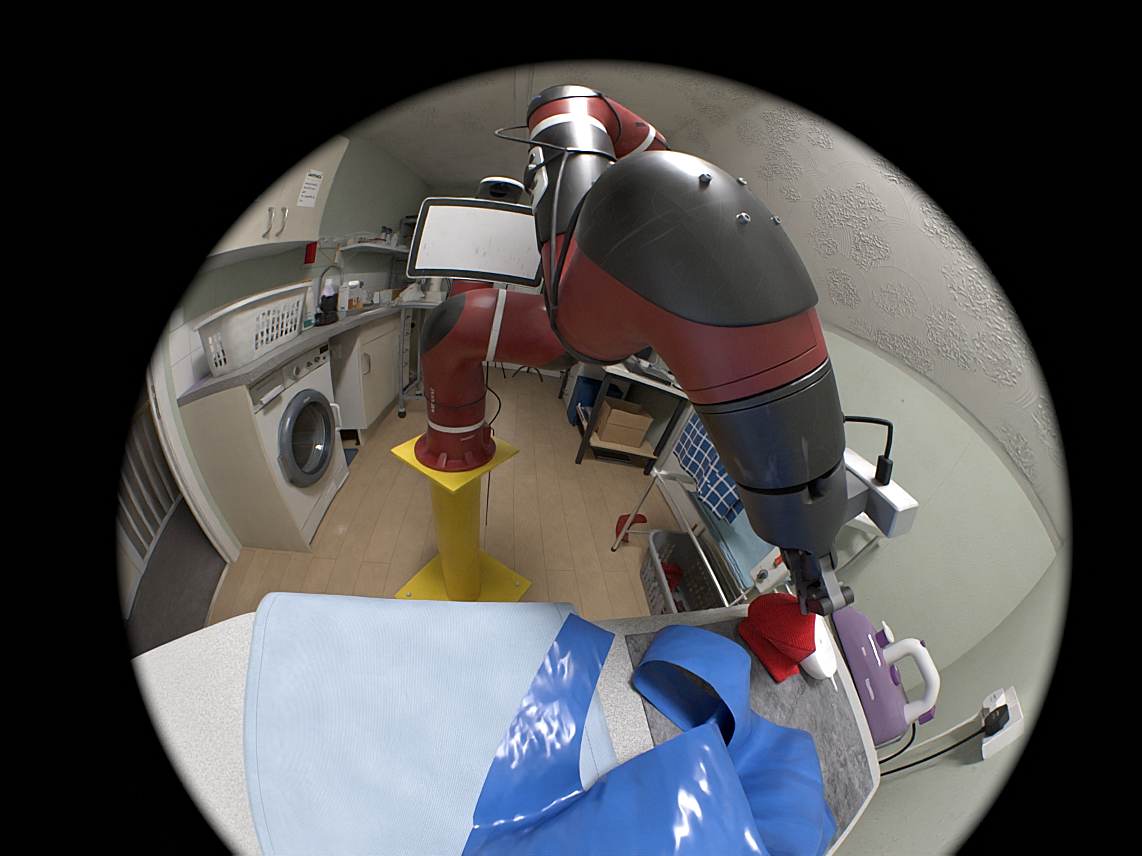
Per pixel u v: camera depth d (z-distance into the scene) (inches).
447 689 6.29
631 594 54.81
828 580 5.49
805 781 4.81
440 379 16.36
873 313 18.61
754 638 10.37
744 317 2.73
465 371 16.78
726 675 6.69
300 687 4.24
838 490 4.50
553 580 51.21
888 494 4.42
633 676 8.43
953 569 15.42
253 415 15.17
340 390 43.18
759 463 4.62
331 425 36.17
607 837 3.29
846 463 5.91
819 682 10.21
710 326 3.16
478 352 14.44
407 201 34.00
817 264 21.37
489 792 4.71
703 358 3.69
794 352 2.94
